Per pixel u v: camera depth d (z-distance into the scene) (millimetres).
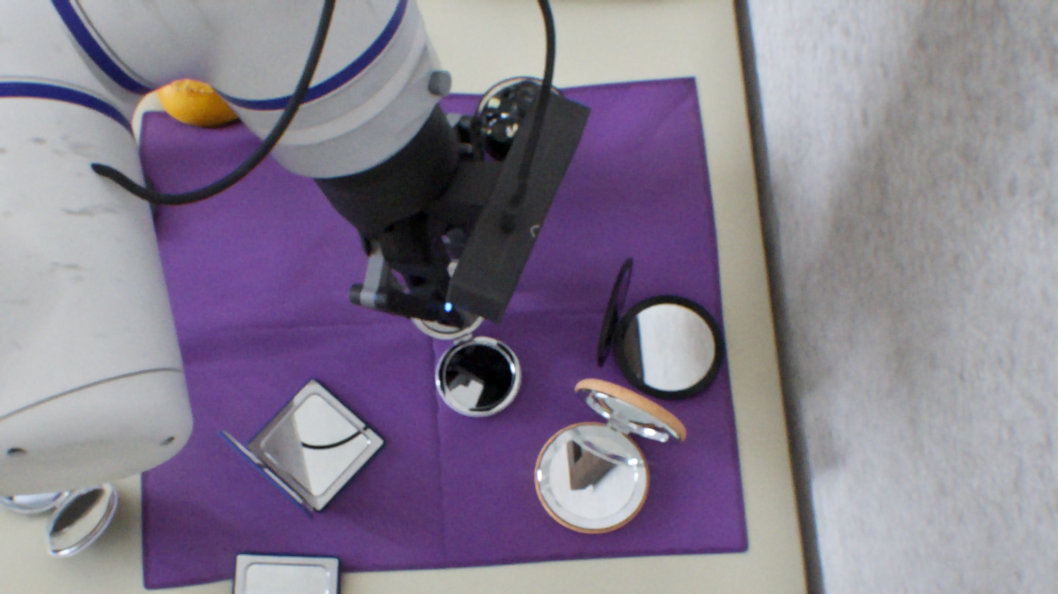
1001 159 425
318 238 683
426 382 663
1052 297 396
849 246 578
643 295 676
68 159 390
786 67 659
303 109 445
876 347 551
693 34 714
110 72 415
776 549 644
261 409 660
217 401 661
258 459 647
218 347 664
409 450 655
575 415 660
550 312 668
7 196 376
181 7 394
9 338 361
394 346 668
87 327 374
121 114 425
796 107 646
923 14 482
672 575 640
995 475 442
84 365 369
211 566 641
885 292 537
